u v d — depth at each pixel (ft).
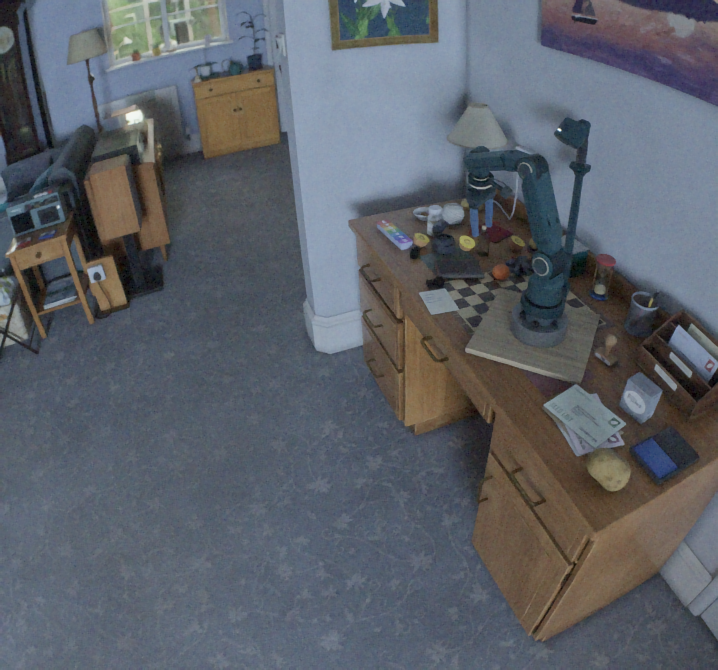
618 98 4.148
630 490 3.182
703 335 3.805
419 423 6.770
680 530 4.166
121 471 6.498
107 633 4.650
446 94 6.529
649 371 3.999
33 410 7.409
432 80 6.348
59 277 9.684
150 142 10.450
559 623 4.284
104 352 8.512
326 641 4.731
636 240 4.541
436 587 5.178
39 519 5.792
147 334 8.854
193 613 4.949
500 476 4.251
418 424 6.774
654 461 3.290
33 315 8.591
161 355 8.386
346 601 5.097
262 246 11.059
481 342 4.388
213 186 14.032
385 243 5.869
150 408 7.432
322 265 7.395
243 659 4.551
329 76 5.886
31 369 8.220
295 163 6.706
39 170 11.295
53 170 8.893
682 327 4.053
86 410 7.411
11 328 8.195
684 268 4.039
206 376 7.948
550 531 3.615
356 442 6.844
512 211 6.076
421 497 6.122
